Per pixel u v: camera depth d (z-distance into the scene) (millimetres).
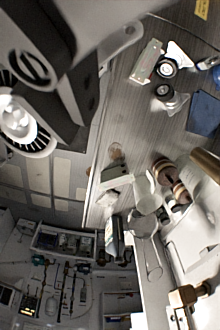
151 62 259
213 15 198
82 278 1540
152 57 252
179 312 88
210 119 395
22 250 1671
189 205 529
